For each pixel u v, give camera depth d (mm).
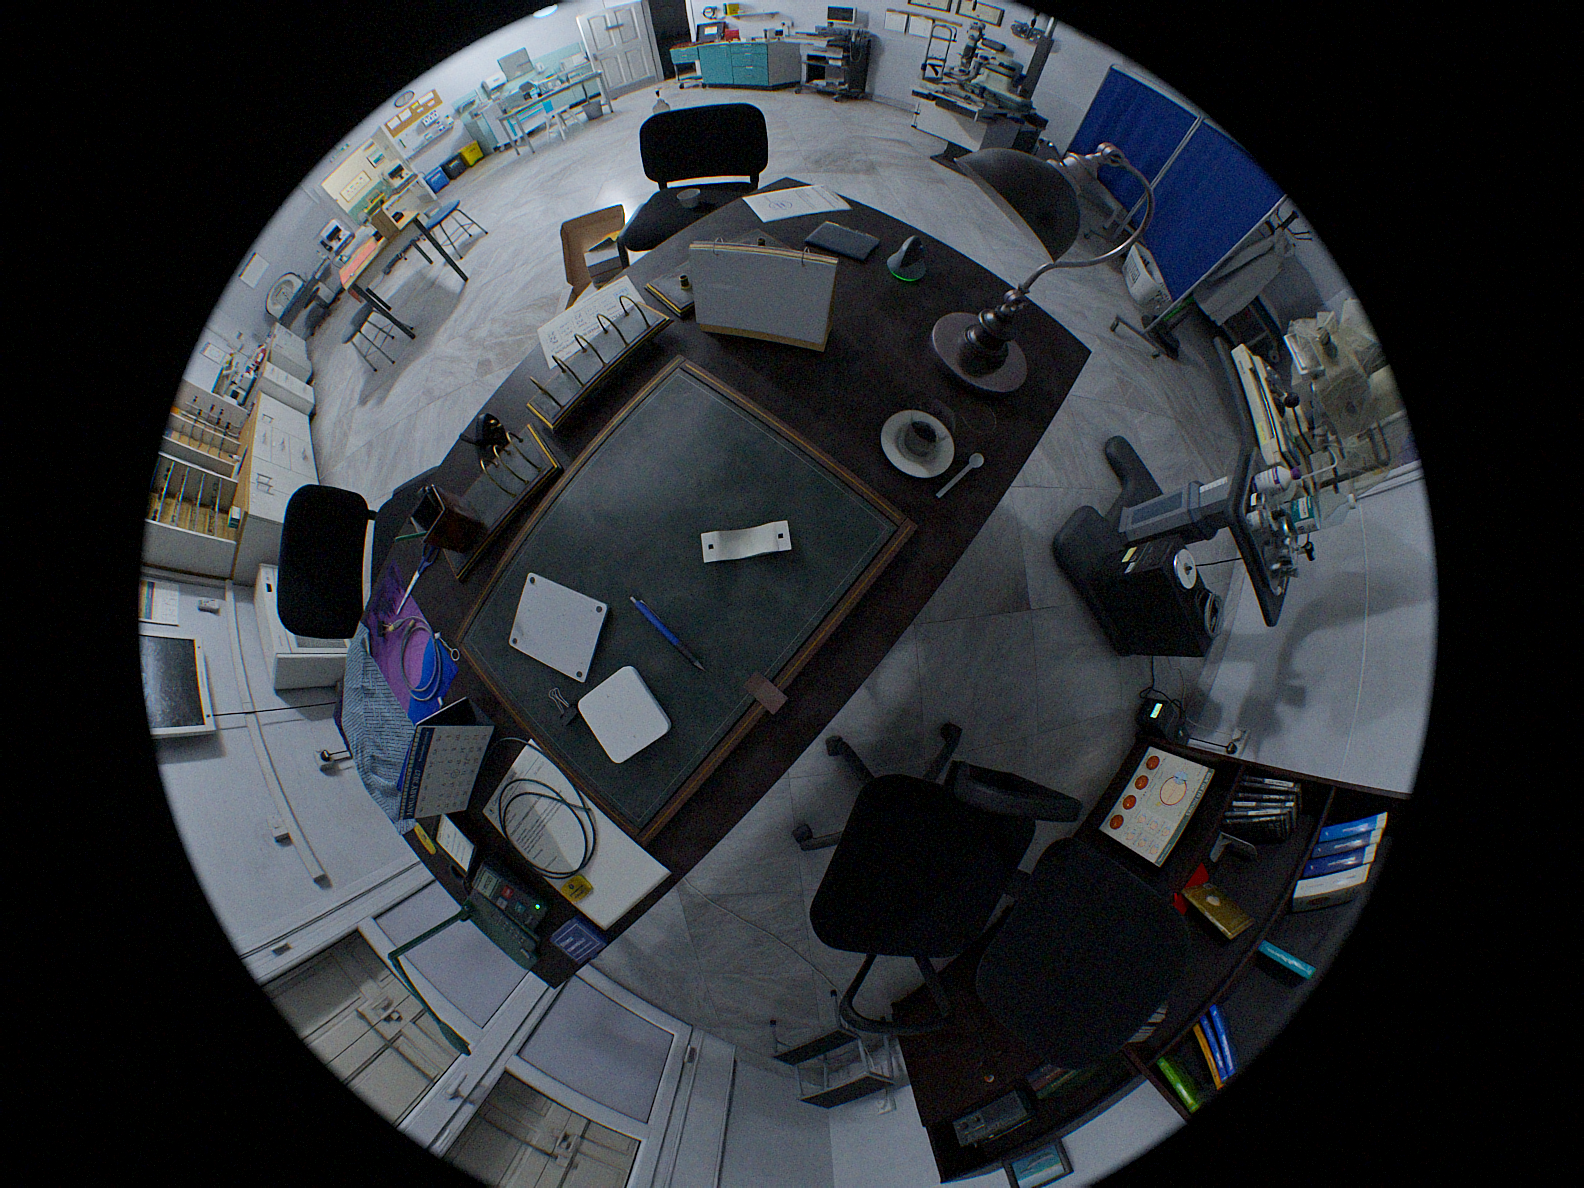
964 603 1289
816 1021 1177
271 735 570
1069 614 1285
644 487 534
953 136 1032
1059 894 554
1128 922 374
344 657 1132
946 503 547
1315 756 413
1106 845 1135
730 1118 680
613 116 1630
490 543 539
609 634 522
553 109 1430
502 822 518
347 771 918
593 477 536
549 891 510
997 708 1267
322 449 1376
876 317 569
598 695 498
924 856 756
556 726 514
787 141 1494
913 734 1264
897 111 1580
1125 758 1246
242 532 550
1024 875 789
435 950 682
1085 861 531
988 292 576
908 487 549
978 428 555
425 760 405
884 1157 433
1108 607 1187
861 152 1481
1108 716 1259
